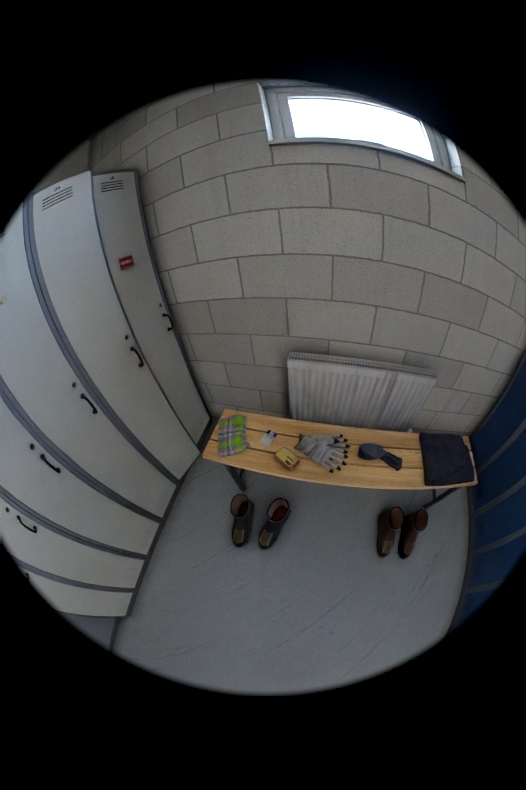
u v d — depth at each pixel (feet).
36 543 0.663
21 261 0.578
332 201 1.708
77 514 1.574
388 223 1.669
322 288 2.601
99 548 1.751
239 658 1.204
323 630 1.683
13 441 0.830
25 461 0.961
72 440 1.727
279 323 3.183
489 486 2.116
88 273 1.532
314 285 2.604
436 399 3.207
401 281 2.141
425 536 2.625
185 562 2.935
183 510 3.809
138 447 2.958
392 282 2.203
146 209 2.081
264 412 4.875
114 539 2.122
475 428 3.279
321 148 1.160
